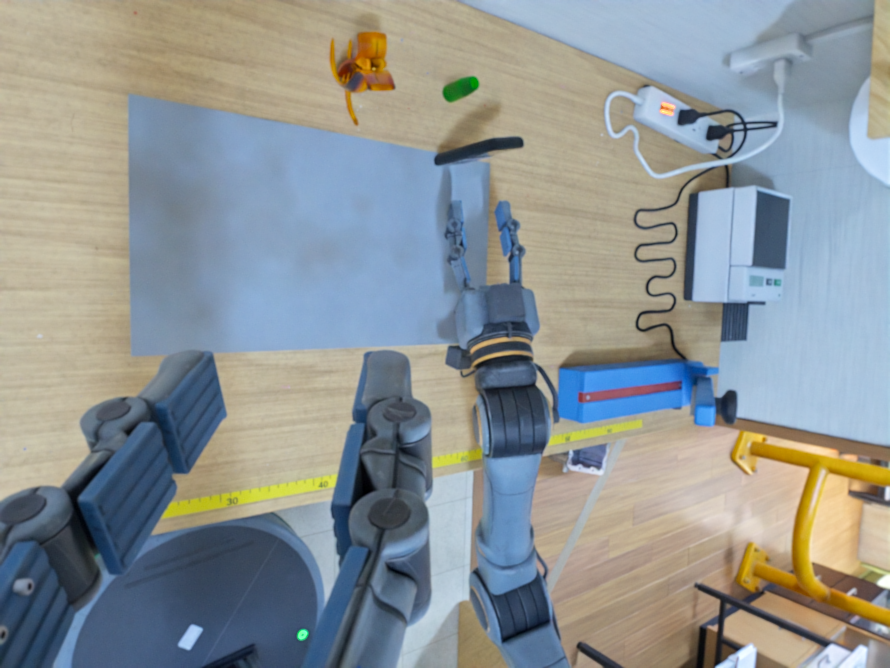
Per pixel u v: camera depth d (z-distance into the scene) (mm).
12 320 467
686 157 1006
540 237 813
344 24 614
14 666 92
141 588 1059
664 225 975
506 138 612
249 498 598
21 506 107
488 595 703
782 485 3235
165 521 551
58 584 107
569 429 884
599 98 861
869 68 854
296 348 612
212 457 572
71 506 111
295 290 606
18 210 462
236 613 1170
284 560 1223
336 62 613
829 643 2265
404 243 680
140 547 125
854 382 989
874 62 519
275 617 1222
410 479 124
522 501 603
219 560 1141
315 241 615
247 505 598
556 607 2159
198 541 1114
